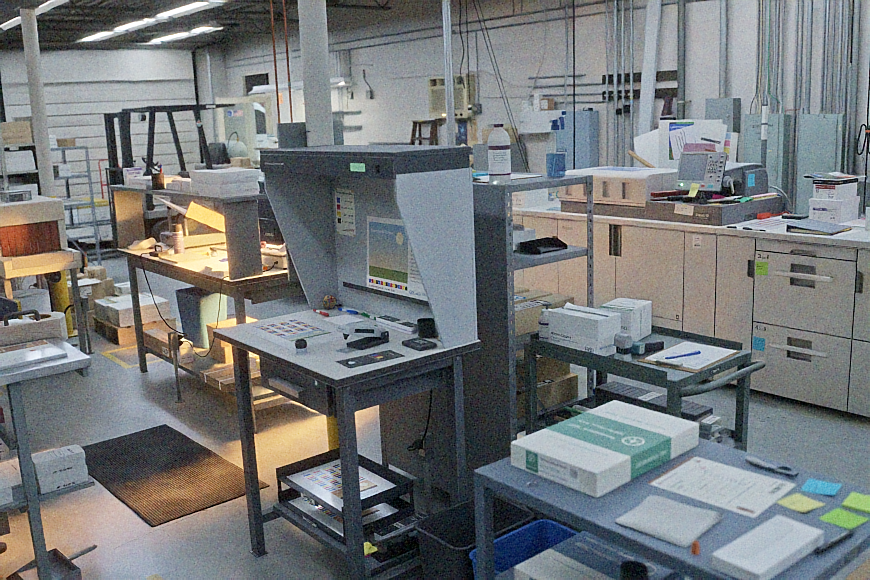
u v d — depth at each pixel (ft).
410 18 34.035
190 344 17.460
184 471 14.006
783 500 6.268
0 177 29.173
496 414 11.113
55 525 12.250
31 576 10.813
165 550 11.443
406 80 34.875
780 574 5.284
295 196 11.159
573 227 19.406
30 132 28.298
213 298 19.017
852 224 16.012
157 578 10.728
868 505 6.081
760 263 15.897
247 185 14.918
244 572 10.821
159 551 11.420
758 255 15.905
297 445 15.007
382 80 36.133
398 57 35.037
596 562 7.198
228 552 11.343
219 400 17.579
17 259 18.695
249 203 14.848
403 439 12.892
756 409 15.772
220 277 15.141
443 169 9.064
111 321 22.874
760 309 16.053
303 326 10.671
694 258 17.022
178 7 30.291
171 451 14.882
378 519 10.395
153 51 43.942
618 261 18.550
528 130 29.297
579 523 6.220
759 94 22.975
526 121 29.300
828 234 14.976
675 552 5.624
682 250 17.215
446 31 27.328
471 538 9.929
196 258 17.075
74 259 19.504
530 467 6.982
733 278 16.402
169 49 44.830
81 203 29.709
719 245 16.526
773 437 14.421
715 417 9.925
